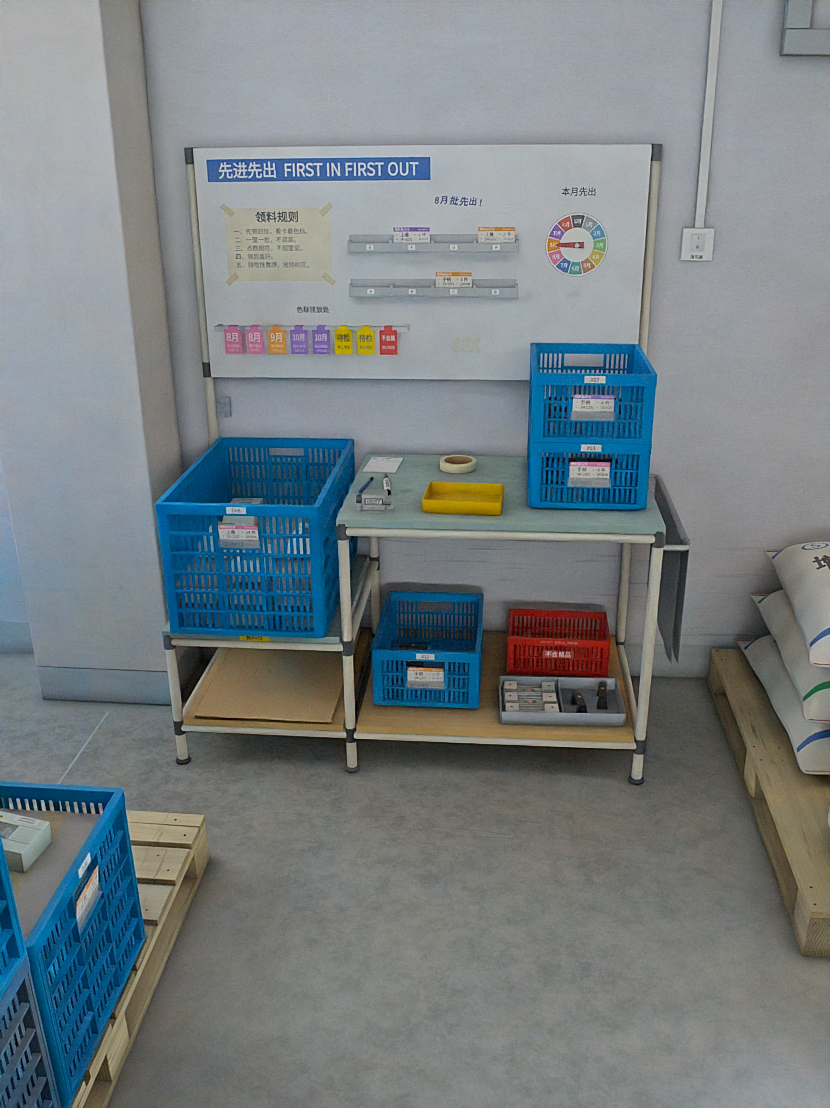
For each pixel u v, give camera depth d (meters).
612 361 2.887
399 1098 1.851
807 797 2.484
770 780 2.553
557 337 2.875
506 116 2.702
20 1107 1.522
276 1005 2.058
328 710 2.812
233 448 3.090
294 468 3.142
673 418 2.977
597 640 2.950
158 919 2.113
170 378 3.029
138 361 2.760
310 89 2.719
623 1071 1.900
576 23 2.600
